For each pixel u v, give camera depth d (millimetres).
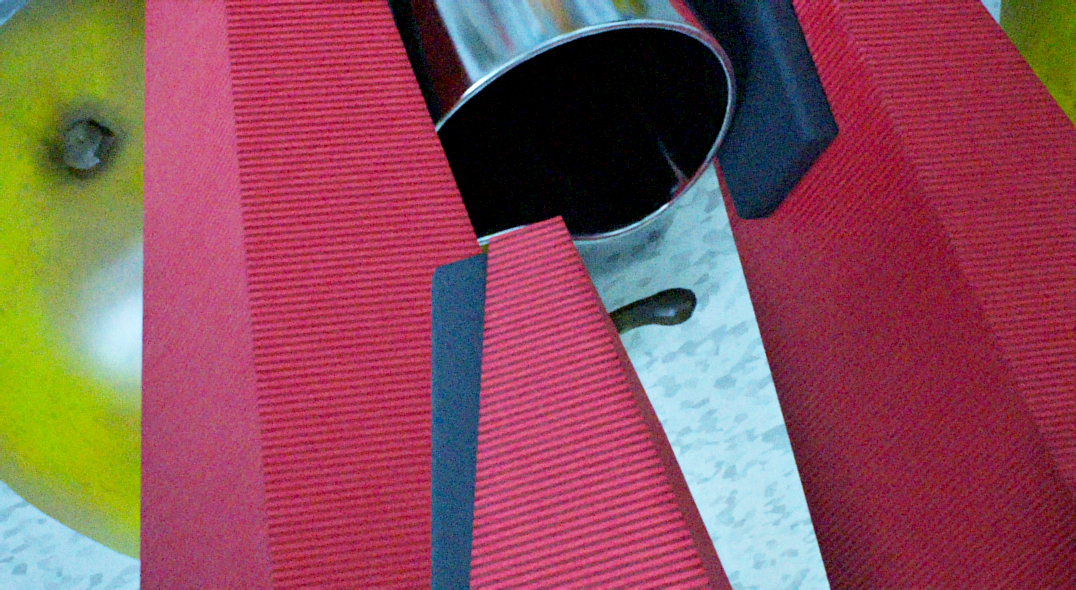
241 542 124
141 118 272
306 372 126
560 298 84
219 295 132
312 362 126
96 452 275
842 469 152
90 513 284
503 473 79
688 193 385
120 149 272
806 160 151
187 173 139
